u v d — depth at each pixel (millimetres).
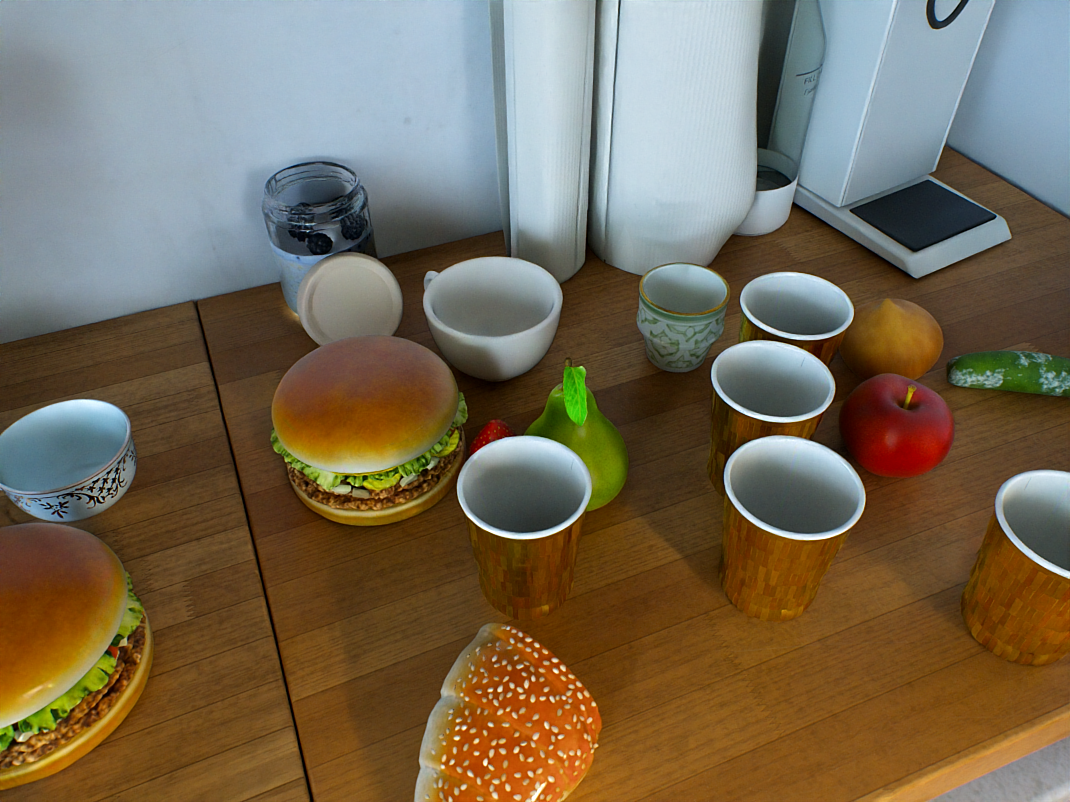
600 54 716
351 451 558
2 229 699
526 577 513
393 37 720
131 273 761
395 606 561
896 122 815
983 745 495
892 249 813
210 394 705
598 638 543
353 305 713
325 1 683
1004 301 783
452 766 445
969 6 771
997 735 499
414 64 740
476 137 805
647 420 680
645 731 500
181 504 623
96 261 743
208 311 785
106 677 478
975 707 510
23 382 718
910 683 521
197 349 746
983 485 630
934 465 607
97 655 470
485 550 507
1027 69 892
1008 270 817
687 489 629
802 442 529
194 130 706
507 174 799
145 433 675
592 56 697
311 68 710
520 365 675
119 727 506
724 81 697
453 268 712
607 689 519
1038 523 533
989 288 797
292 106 723
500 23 718
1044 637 503
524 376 718
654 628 547
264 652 538
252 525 610
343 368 595
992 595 509
